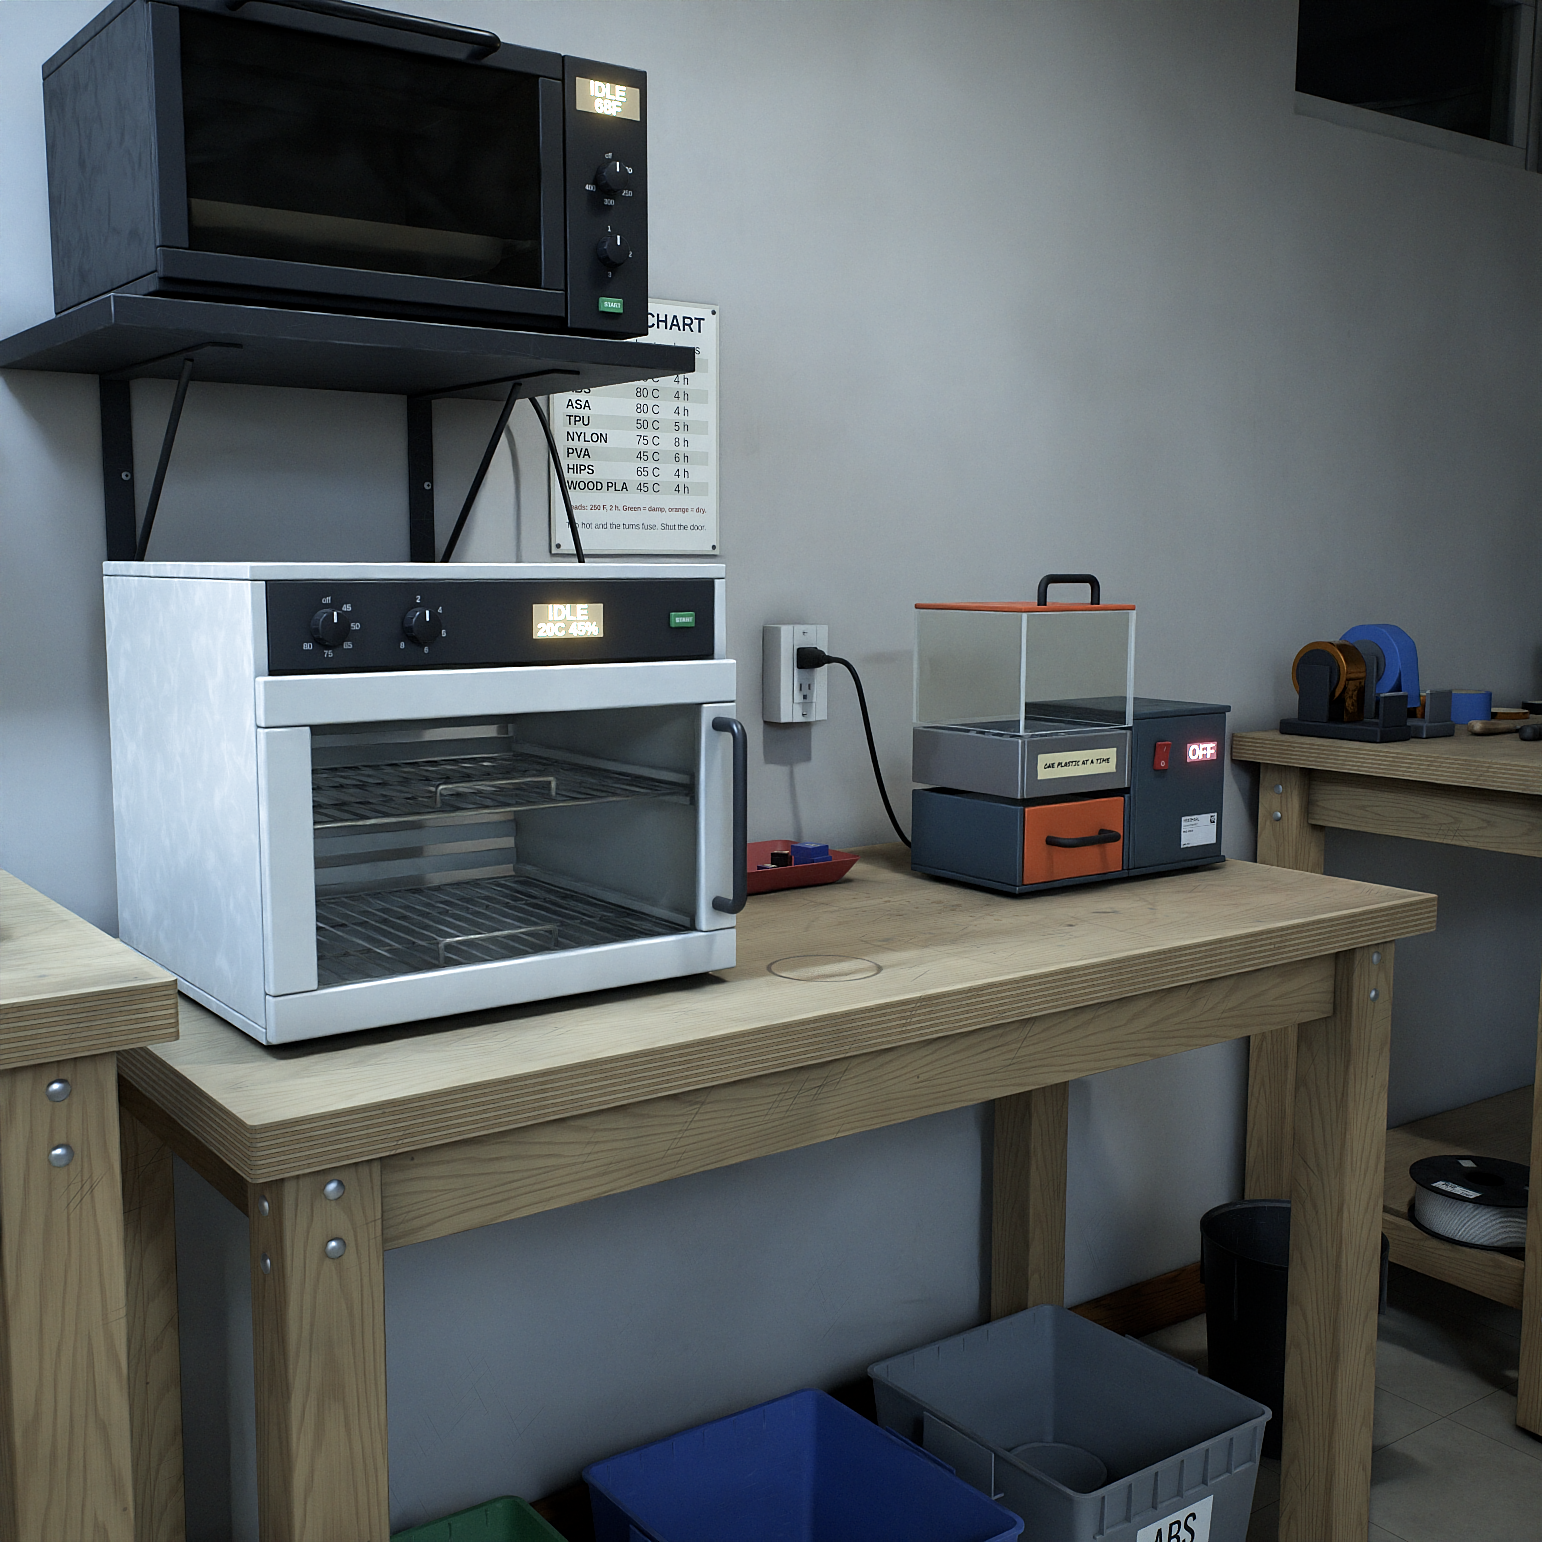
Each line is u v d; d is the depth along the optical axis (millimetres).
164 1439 1578
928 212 2118
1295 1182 1887
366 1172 1157
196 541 1630
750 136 1953
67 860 1590
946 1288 2326
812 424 2046
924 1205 2286
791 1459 1928
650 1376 2046
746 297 1972
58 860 1585
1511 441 2921
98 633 1586
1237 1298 2216
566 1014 1338
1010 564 2261
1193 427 2445
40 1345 1041
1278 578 2592
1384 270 2668
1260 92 2456
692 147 1909
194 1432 1719
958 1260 2334
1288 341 2549
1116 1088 2491
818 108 2005
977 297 2180
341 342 1324
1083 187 2270
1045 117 2217
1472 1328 2605
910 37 2074
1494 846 2279
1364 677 2484
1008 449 2238
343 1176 1147
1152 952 1565
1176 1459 1797
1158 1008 1661
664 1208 2033
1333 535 2660
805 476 2047
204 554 1636
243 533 1656
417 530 1756
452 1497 1902
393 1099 1130
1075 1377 2131
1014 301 2218
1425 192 2709
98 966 1070
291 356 1412
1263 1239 2392
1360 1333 1878
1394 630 2543
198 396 1618
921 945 1582
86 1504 1068
